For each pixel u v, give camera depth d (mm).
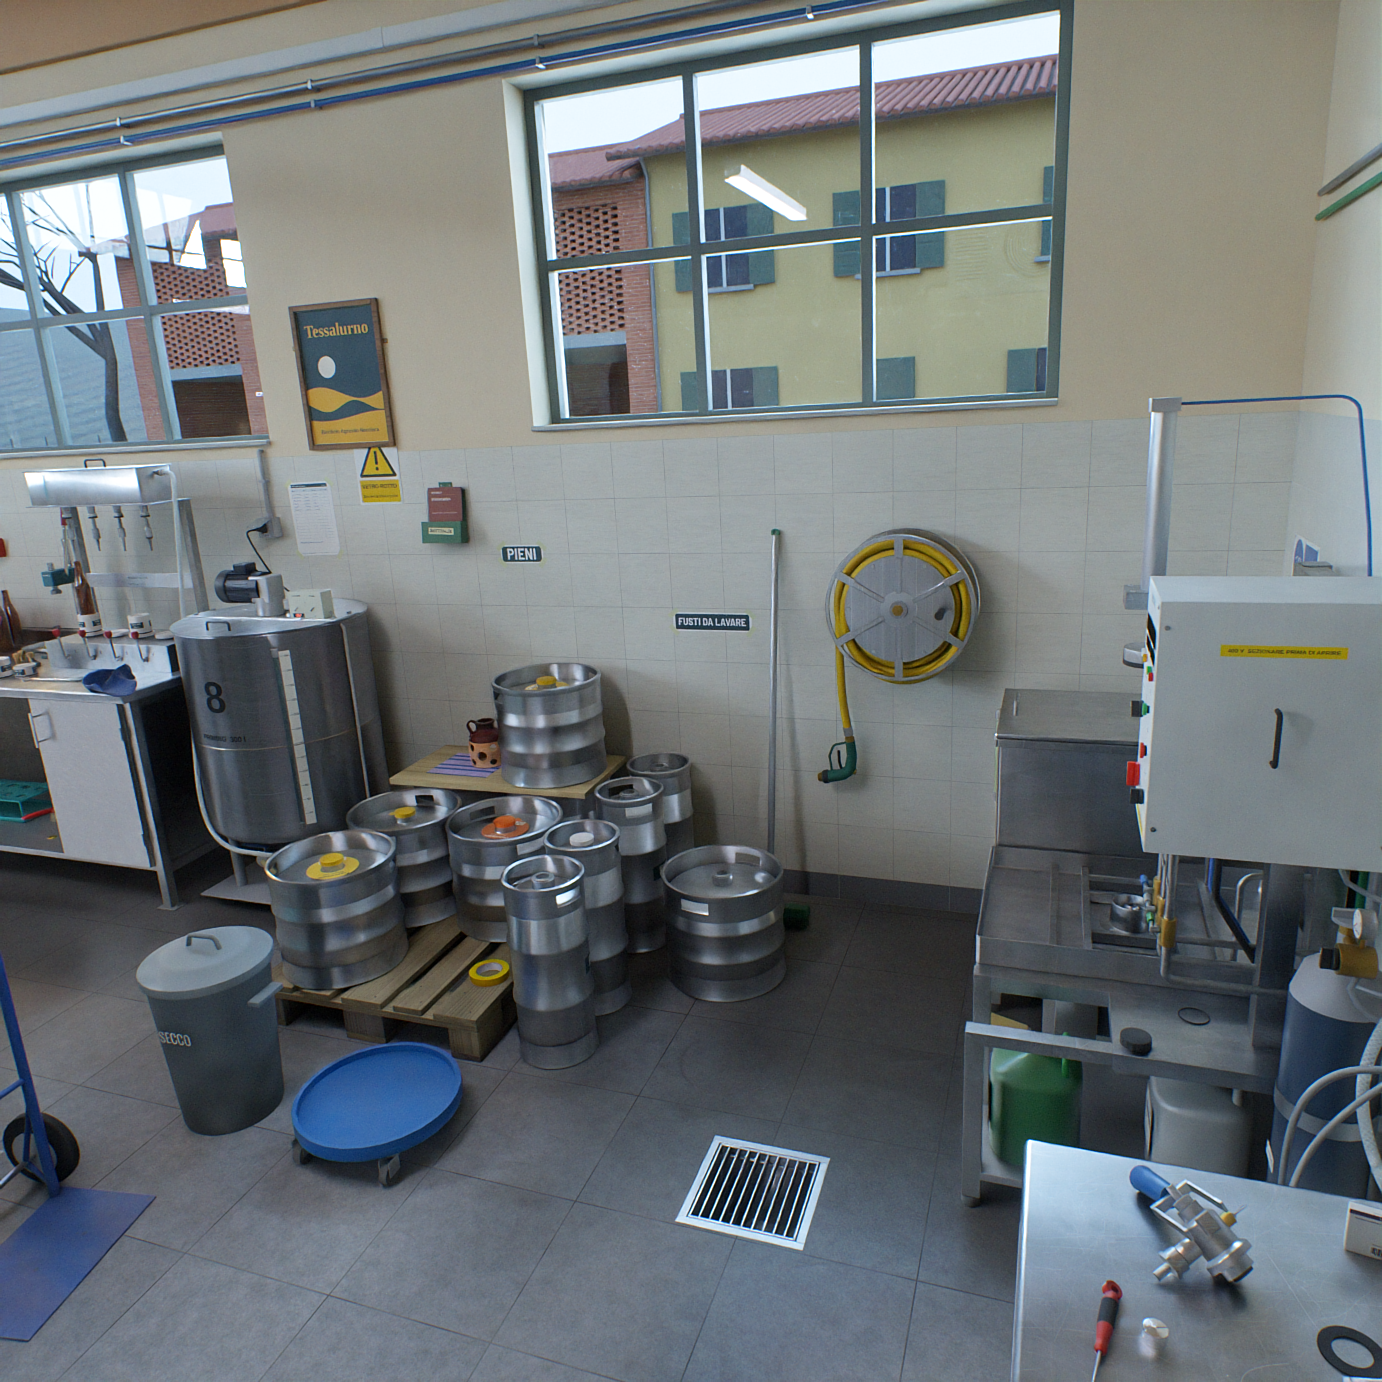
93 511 4151
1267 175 2808
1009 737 2875
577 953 2890
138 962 3669
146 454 4390
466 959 3279
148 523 4072
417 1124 2583
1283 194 2807
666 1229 2345
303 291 3919
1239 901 2280
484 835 3429
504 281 3634
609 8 3269
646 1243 2309
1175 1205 1126
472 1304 2176
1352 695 1812
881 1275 2190
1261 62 2746
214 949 2718
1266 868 2068
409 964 3269
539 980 2866
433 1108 2640
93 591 4432
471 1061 2997
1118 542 3184
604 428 3655
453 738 4243
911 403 3419
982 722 3479
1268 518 3028
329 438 4048
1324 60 2700
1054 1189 1234
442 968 3234
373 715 4005
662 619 3778
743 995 3219
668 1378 1986
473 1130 2707
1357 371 2360
